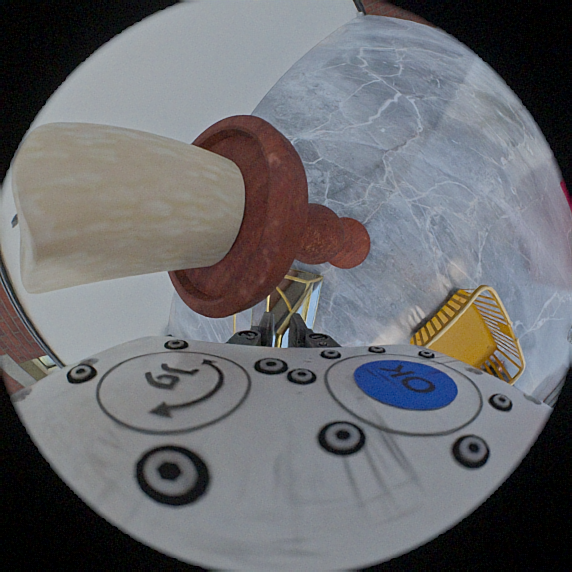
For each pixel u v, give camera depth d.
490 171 0.088
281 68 0.198
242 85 0.205
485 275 0.130
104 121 0.088
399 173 0.179
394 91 0.130
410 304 0.203
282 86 0.230
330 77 0.175
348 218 0.226
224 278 0.054
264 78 0.210
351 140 0.202
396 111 0.146
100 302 0.317
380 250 0.217
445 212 0.155
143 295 0.457
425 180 0.160
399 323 0.214
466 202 0.131
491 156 0.076
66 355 0.232
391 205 0.197
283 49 0.144
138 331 0.531
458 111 0.079
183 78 0.124
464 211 0.136
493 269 0.120
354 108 0.180
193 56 0.089
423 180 0.162
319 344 0.067
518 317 0.087
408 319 0.206
